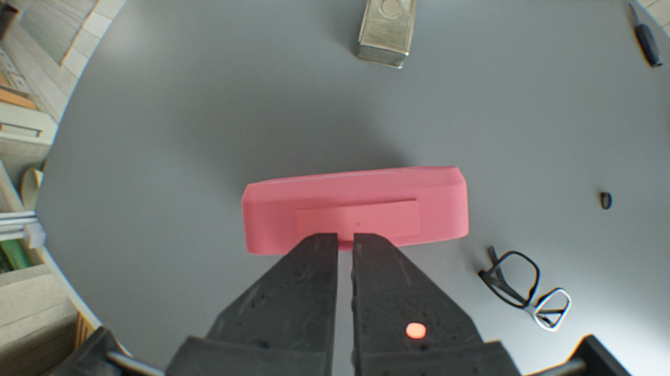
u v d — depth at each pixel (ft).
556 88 0.616
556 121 0.616
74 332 1.768
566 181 0.611
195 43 0.694
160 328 0.686
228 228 0.673
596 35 0.599
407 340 0.178
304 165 0.663
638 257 0.571
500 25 0.632
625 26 0.583
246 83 0.678
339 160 0.657
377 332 0.190
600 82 0.600
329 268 0.288
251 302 0.228
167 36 0.704
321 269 0.286
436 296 0.229
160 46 0.704
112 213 0.704
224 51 0.685
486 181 0.632
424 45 0.648
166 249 0.686
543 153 0.619
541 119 0.621
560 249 0.608
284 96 0.670
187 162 0.685
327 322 0.204
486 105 0.634
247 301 0.229
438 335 0.179
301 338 0.185
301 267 0.291
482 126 0.635
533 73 0.624
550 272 0.609
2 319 0.879
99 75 0.726
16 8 3.911
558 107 0.616
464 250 0.632
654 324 0.544
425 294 0.234
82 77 0.736
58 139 0.740
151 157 0.695
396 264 0.292
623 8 0.582
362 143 0.655
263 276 0.272
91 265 0.712
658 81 0.566
